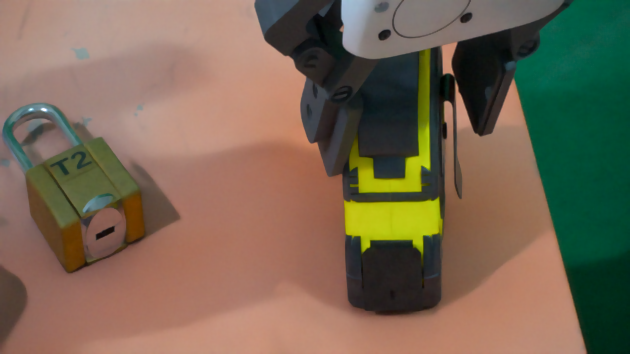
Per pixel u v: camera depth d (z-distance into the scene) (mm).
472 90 798
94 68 949
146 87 933
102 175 846
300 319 800
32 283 831
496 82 777
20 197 877
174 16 978
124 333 802
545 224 832
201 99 922
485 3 714
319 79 739
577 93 1423
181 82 934
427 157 772
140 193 838
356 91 743
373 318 796
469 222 837
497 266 814
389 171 774
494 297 800
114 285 826
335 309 802
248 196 863
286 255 831
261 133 898
